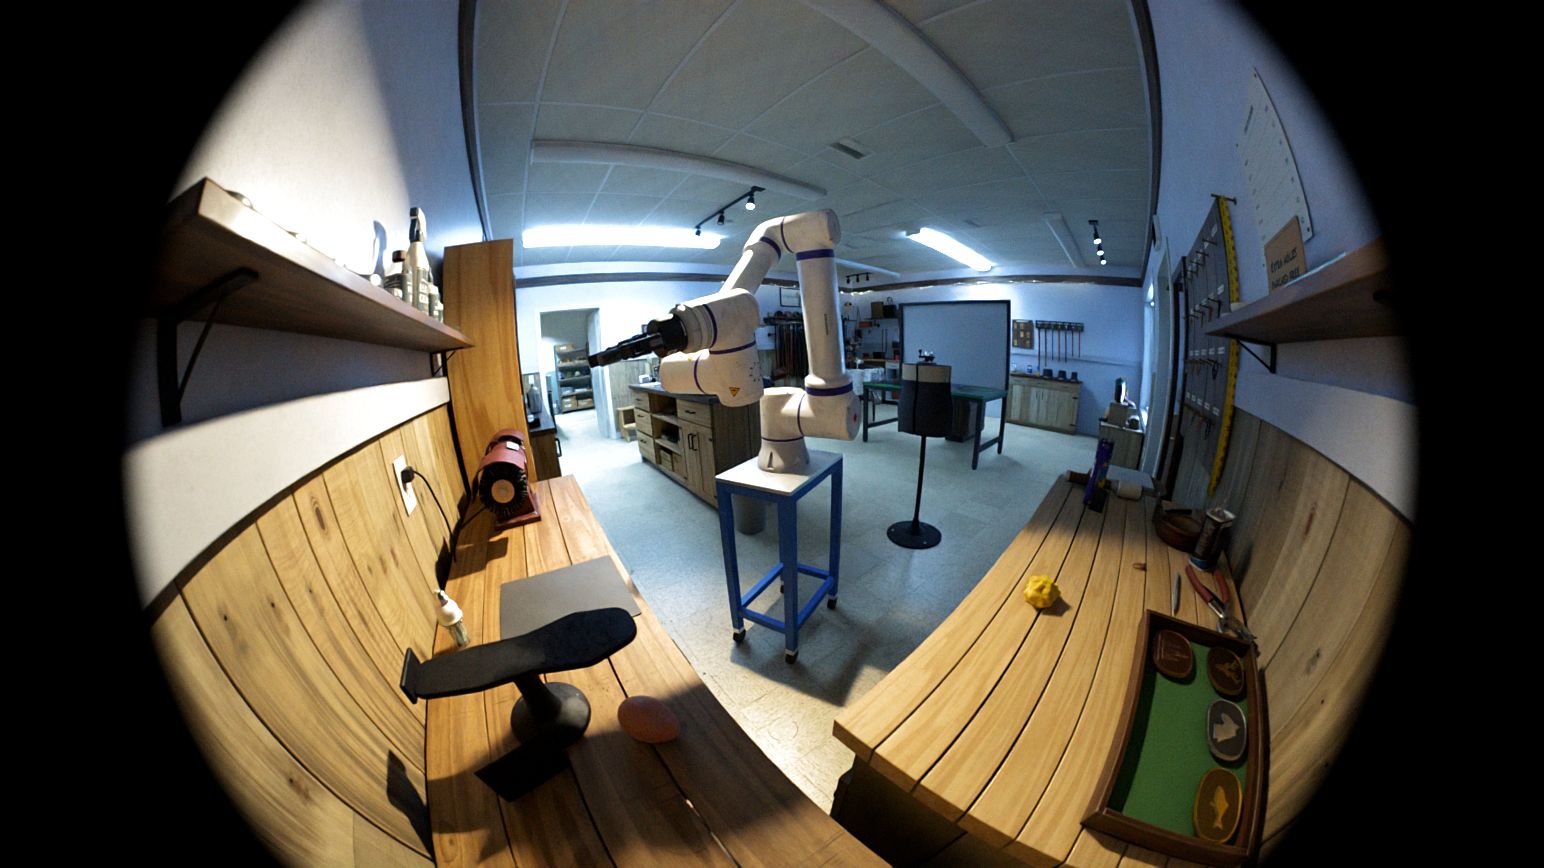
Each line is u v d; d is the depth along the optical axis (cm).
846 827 35.6
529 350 430.8
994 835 14.3
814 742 97.2
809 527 253.0
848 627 154.5
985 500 271.3
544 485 118.8
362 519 31.9
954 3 56.3
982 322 374.3
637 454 449.5
